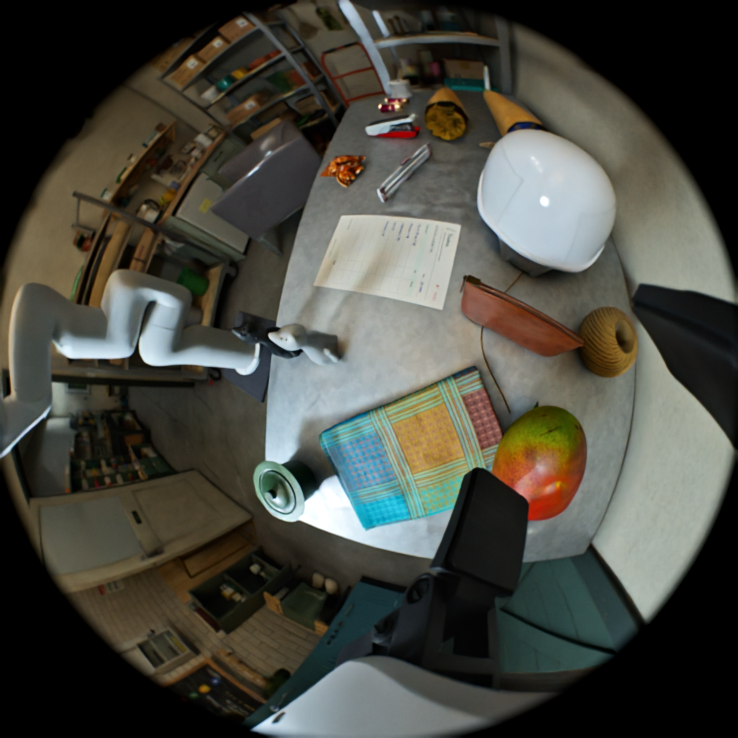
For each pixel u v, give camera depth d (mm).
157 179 757
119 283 166
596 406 186
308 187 988
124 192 569
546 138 79
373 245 309
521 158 108
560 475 106
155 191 873
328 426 314
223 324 1685
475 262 257
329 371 319
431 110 214
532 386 225
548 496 113
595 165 62
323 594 988
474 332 255
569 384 206
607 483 159
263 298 1519
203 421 1734
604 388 182
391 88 283
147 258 840
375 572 1085
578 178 79
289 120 730
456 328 264
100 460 1361
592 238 117
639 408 148
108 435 1627
